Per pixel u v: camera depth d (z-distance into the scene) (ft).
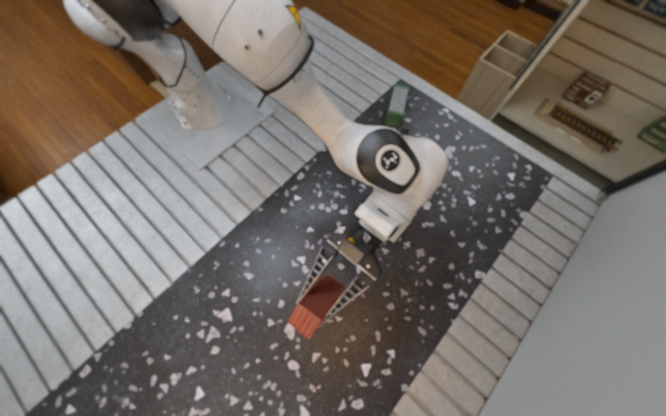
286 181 2.564
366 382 1.950
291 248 2.318
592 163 3.522
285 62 1.033
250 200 2.494
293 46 1.011
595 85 3.624
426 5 7.713
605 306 1.644
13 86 6.403
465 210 2.470
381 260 2.287
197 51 4.501
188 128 2.732
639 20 3.131
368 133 1.252
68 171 2.589
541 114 3.772
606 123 3.774
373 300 2.164
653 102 3.548
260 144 2.730
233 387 1.929
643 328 1.353
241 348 2.024
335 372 1.972
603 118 3.807
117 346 2.020
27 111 6.121
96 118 6.067
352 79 3.080
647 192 2.078
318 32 3.374
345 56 3.233
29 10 7.444
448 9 7.656
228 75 3.040
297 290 2.187
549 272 2.273
